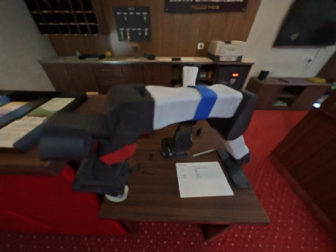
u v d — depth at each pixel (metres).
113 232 0.740
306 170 1.071
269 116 2.203
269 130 1.892
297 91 2.179
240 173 0.517
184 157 0.487
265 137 1.767
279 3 1.698
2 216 0.566
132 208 0.424
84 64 1.865
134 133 0.165
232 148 0.378
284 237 0.909
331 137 0.915
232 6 1.695
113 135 0.154
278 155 1.336
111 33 1.954
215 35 1.931
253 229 0.945
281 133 1.836
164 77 1.956
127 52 2.119
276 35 1.925
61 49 2.118
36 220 0.597
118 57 2.083
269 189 1.185
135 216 0.405
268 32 1.904
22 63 1.649
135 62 1.816
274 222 0.980
